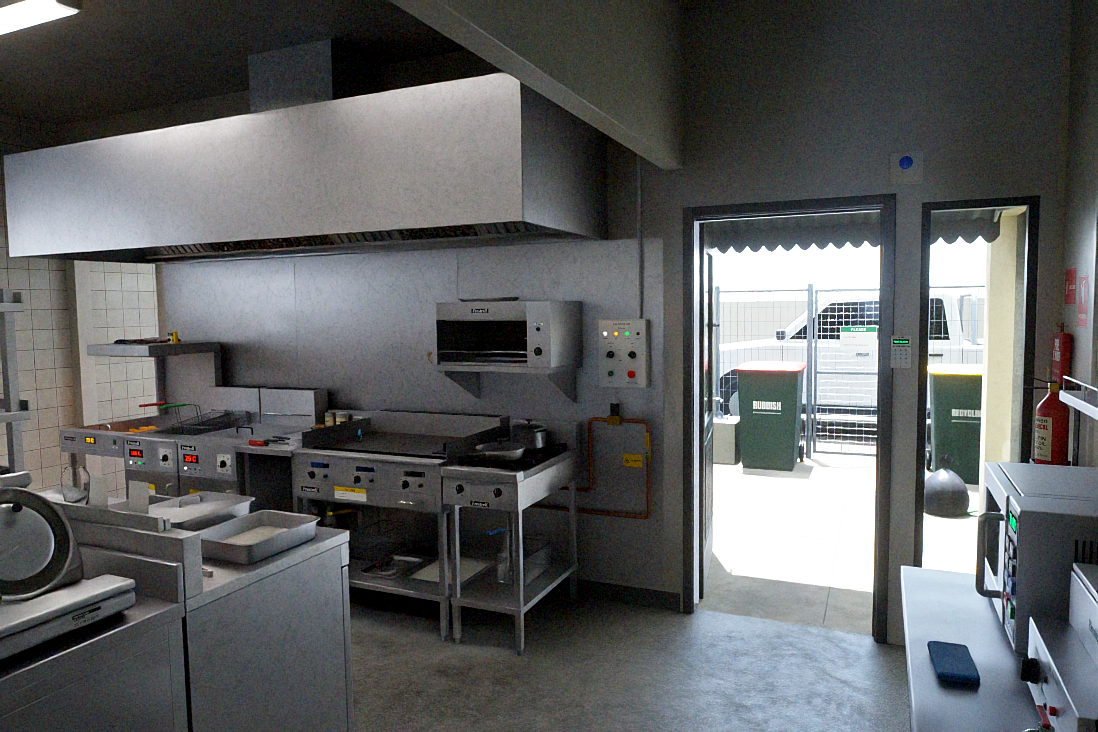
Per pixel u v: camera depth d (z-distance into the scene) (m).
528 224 3.973
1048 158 3.155
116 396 6.260
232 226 3.691
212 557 2.189
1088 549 1.432
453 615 3.624
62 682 1.598
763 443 7.350
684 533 3.921
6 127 5.422
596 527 4.140
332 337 4.801
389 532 4.729
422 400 4.552
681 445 3.909
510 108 3.024
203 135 3.728
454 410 4.463
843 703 3.029
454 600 3.610
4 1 3.428
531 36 2.136
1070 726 1.055
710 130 3.728
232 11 3.649
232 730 2.027
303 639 2.276
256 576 2.099
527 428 3.870
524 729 2.880
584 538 4.174
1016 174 3.208
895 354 3.432
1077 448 2.873
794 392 7.173
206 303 5.241
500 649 3.565
